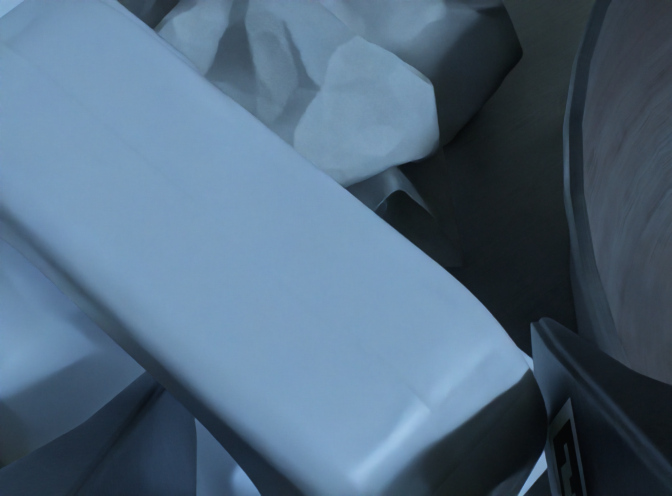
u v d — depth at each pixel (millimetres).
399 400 118
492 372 122
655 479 90
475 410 121
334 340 120
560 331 134
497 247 404
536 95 436
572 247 279
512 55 407
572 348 126
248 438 118
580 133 290
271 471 119
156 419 125
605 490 107
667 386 109
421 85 334
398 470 116
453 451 120
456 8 391
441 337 121
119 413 120
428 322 122
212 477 152
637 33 360
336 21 341
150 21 384
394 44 398
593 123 351
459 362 121
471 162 419
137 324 121
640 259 402
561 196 416
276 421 116
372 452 116
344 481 114
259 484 128
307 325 121
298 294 122
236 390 117
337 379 118
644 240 406
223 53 351
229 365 118
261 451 117
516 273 399
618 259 388
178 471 132
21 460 108
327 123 335
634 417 101
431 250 398
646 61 376
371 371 119
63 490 98
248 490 148
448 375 120
